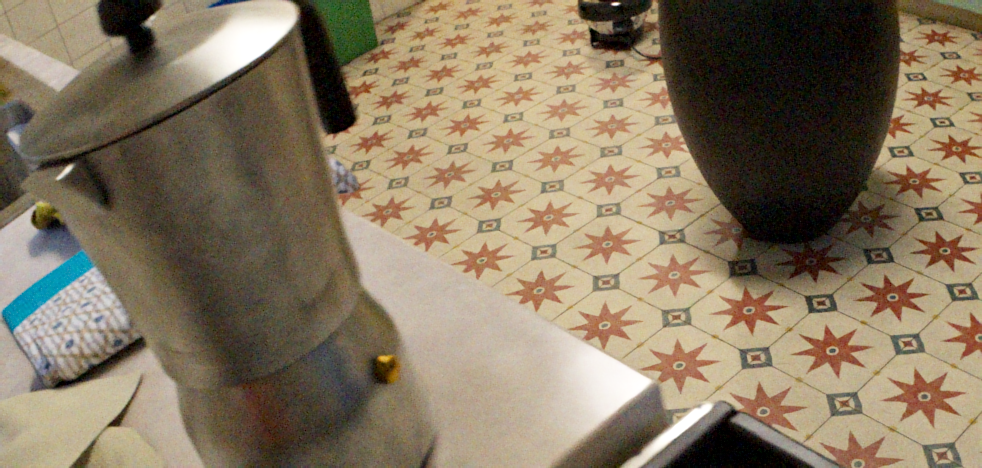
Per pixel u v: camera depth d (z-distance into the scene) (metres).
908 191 2.051
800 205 1.788
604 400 0.385
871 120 1.655
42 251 0.569
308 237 0.285
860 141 1.678
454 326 0.431
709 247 1.983
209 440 0.318
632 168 2.249
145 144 0.225
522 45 2.907
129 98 0.223
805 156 1.665
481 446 0.376
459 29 3.108
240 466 0.321
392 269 0.471
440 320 0.436
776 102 1.574
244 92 0.237
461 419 0.388
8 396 0.455
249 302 0.279
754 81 1.552
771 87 1.553
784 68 1.524
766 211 1.820
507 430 0.380
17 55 1.065
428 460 0.374
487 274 2.018
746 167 1.714
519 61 2.813
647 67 2.654
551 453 0.368
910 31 2.672
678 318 1.834
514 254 2.056
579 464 0.373
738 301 1.847
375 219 2.252
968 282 1.811
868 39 1.525
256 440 0.314
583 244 2.048
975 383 1.621
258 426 0.311
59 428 0.397
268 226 0.268
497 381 0.401
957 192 2.031
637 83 2.584
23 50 1.076
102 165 0.224
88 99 0.227
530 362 0.407
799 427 1.600
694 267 1.940
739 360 1.731
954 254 1.877
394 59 3.001
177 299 0.268
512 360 0.409
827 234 1.968
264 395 0.307
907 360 1.680
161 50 0.238
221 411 0.309
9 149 0.912
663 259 1.972
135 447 0.398
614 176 2.233
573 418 0.380
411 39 3.116
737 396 1.668
